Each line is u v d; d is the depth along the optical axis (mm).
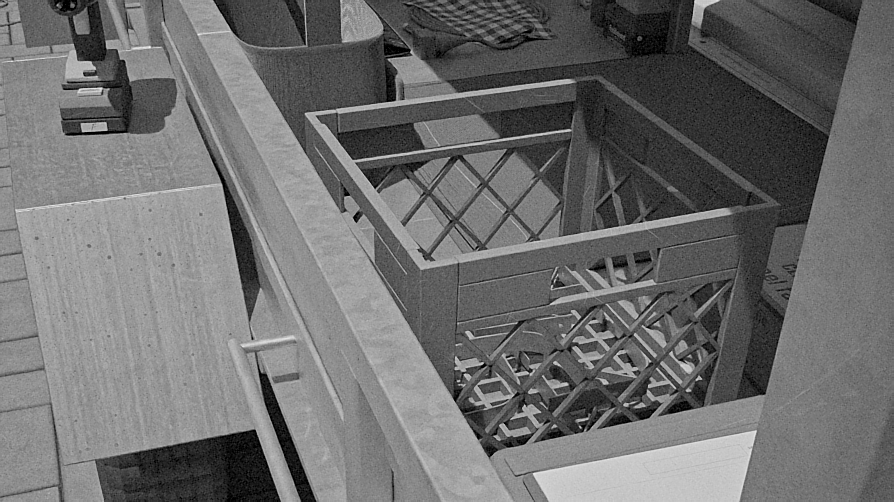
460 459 654
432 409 693
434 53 2011
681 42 2009
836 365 262
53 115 1444
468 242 1431
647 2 1989
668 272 971
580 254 923
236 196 1354
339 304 794
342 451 1036
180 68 1686
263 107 1088
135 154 1350
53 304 1228
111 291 1246
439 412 691
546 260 914
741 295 1021
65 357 1228
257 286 1355
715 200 1059
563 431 1040
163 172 1310
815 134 1722
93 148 1362
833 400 265
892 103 228
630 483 900
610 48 2077
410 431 675
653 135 1127
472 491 631
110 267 1247
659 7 2003
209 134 1495
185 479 1452
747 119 1765
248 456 1880
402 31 2138
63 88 1391
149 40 1862
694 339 1273
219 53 1211
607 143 1225
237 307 1282
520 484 904
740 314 1035
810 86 1881
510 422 1124
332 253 853
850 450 262
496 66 1989
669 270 970
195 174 1307
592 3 2181
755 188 1000
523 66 1991
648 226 937
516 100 1195
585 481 901
